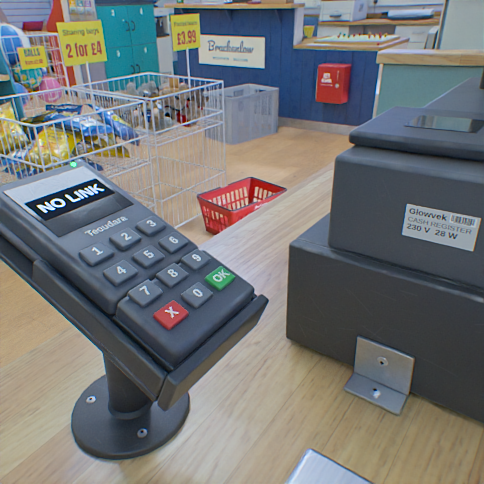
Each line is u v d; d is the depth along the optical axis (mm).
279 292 525
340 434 360
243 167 3737
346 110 4377
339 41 4347
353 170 355
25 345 1894
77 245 294
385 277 362
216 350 277
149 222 324
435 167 329
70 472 339
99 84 5939
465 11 961
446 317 347
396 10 5652
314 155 3961
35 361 438
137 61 6128
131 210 333
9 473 341
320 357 432
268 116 4489
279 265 577
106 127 2162
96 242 300
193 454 347
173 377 253
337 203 373
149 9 6100
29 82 4204
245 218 700
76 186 335
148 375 262
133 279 284
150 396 269
